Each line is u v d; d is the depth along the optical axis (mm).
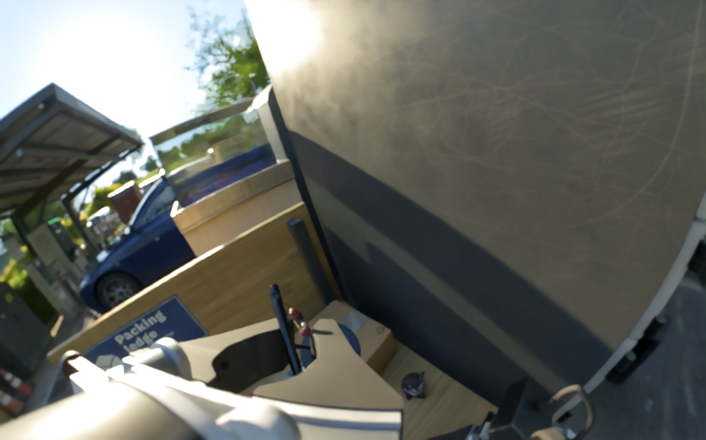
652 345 473
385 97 252
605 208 125
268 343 108
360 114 299
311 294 602
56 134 1963
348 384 62
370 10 196
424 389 387
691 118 51
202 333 444
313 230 560
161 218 2604
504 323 267
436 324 403
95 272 2105
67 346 260
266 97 788
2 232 21895
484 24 131
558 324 198
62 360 52
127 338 343
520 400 147
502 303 258
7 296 1602
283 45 340
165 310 388
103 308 2246
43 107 1198
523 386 162
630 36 60
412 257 368
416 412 352
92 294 2110
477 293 287
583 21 78
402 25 183
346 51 254
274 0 289
